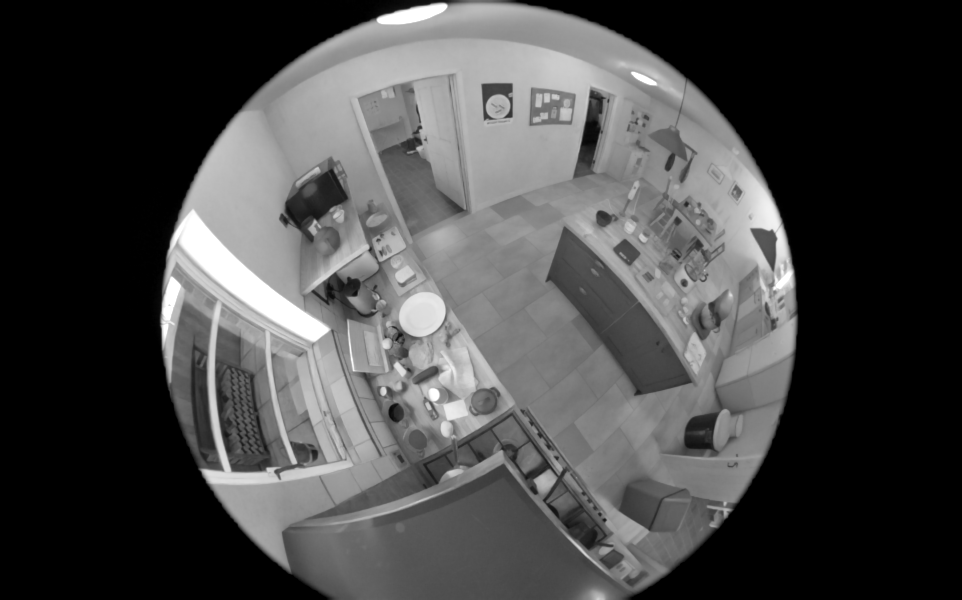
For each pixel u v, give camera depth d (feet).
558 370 6.112
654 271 3.852
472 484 0.610
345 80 1.828
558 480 2.245
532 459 2.810
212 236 0.635
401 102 11.413
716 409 4.375
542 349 6.417
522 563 0.307
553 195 9.599
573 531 0.534
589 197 9.580
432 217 9.229
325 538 0.365
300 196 2.501
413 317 3.773
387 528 0.458
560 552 0.370
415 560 0.337
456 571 0.295
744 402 2.756
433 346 3.547
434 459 2.788
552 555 0.354
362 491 1.408
